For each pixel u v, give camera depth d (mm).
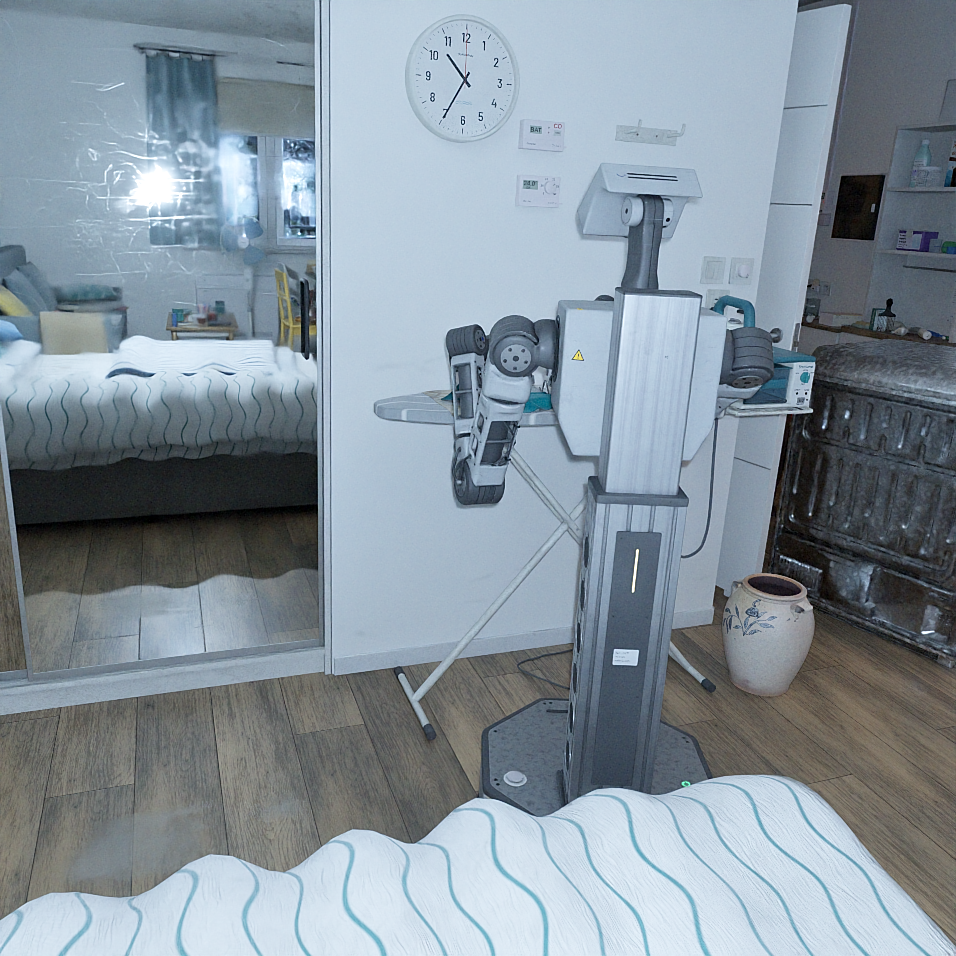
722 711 2534
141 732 2293
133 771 2138
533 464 2650
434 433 2506
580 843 1117
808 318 4903
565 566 2804
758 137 2585
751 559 3165
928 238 4354
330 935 943
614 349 1462
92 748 2217
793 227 2846
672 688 2644
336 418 2391
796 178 2814
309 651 2578
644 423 1466
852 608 3068
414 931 937
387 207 2269
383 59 2158
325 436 2398
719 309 2555
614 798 1188
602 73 2362
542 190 2371
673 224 1638
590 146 2412
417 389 2448
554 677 2672
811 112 2739
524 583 2768
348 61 2132
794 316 2883
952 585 2812
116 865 1837
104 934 948
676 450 1481
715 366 1545
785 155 2839
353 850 1051
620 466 1488
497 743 1886
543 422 2166
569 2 2275
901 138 4395
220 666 2493
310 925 966
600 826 1139
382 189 2251
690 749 1901
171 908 968
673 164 2515
